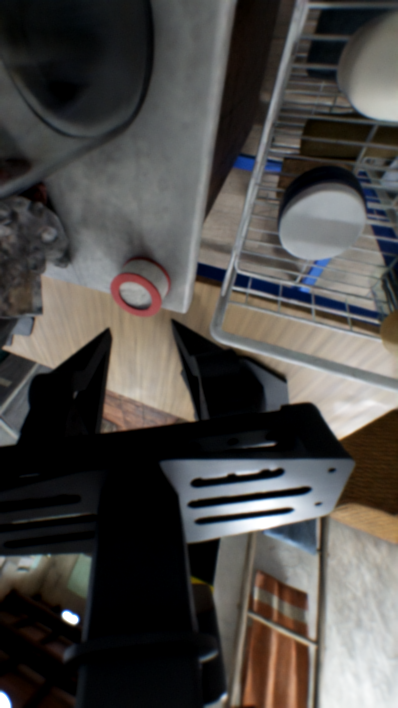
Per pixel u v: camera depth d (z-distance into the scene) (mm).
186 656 63
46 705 2870
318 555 1323
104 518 88
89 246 256
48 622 4686
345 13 328
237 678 1024
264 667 1049
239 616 1110
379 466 1269
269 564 1297
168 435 104
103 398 166
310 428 99
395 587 1252
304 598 1181
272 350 276
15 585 5177
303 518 111
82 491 89
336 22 336
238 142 489
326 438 96
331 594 1232
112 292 249
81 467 84
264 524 112
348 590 1241
